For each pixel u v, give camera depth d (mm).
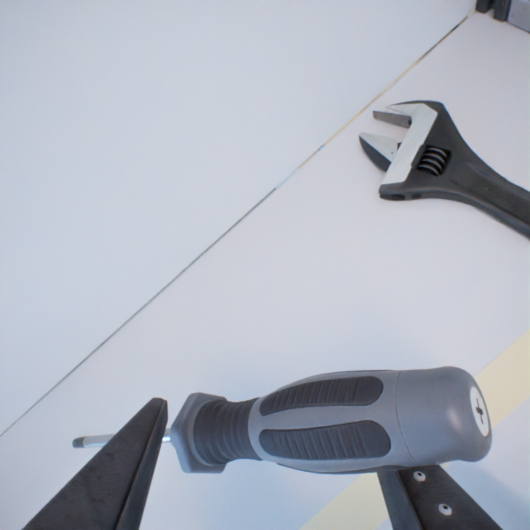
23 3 111
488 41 227
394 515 100
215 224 231
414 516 89
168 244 218
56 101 134
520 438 162
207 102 170
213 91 168
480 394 90
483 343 178
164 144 172
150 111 157
